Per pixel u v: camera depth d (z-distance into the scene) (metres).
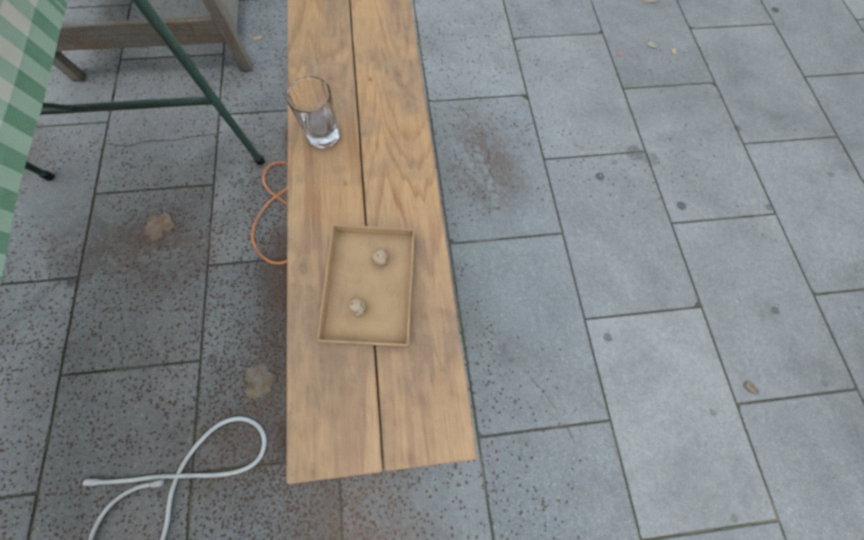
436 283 0.439
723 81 1.147
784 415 0.833
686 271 0.938
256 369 0.826
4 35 0.308
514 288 0.909
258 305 0.874
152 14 0.562
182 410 0.796
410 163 0.492
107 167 0.980
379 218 0.464
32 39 0.333
